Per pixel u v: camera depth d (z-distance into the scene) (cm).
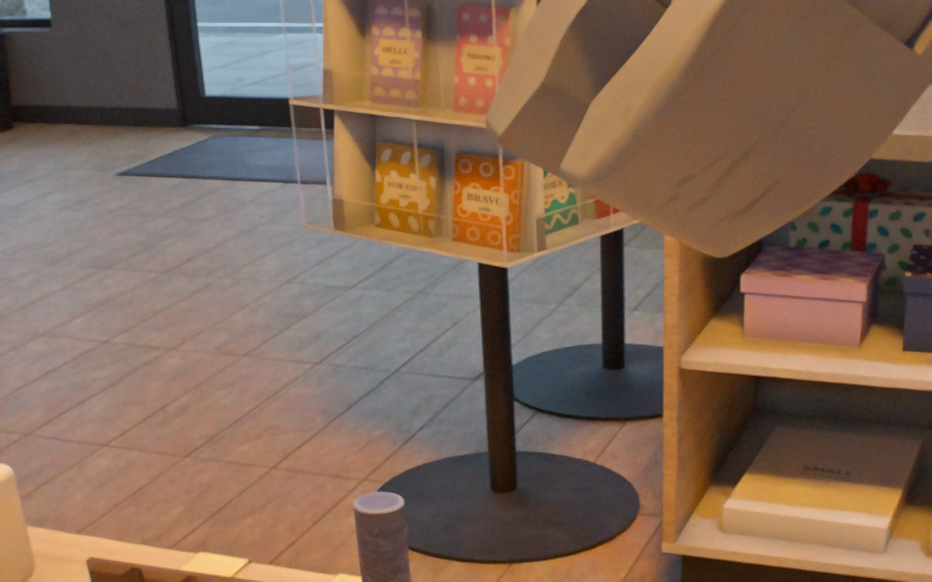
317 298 354.5
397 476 254.2
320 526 238.8
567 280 361.4
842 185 227.4
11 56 580.0
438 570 223.3
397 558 55.0
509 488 240.3
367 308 345.9
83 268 386.1
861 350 196.6
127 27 556.0
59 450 271.6
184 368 311.5
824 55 40.6
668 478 203.2
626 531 233.4
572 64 43.5
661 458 259.6
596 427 274.0
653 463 257.7
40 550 67.2
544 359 305.7
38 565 65.8
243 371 308.6
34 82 581.3
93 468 263.4
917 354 194.1
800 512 205.6
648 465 257.0
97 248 404.4
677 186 41.0
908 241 216.4
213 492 252.4
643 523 235.8
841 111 41.7
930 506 214.9
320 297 355.2
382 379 301.5
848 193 222.3
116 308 352.5
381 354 315.7
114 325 340.3
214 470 261.1
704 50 38.6
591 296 348.7
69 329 338.6
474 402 287.9
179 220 430.3
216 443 272.7
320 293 358.2
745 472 229.1
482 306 227.6
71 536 68.5
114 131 564.5
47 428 282.0
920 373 187.7
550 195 210.2
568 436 270.5
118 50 561.6
